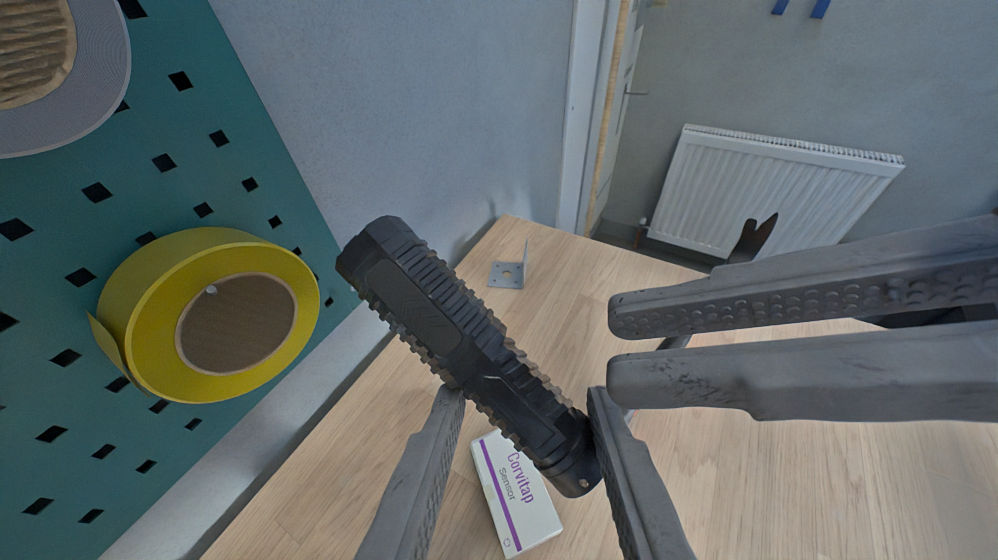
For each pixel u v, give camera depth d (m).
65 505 0.239
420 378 0.476
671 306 0.114
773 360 0.086
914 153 1.133
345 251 0.135
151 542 0.325
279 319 0.268
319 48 0.311
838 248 0.098
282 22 0.279
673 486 0.370
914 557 0.320
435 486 0.112
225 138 0.269
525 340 0.507
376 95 0.380
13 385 0.200
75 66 0.145
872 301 0.093
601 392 0.148
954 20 0.928
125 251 0.223
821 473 0.370
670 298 0.115
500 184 0.712
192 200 0.245
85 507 0.250
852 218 1.253
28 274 0.191
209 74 0.231
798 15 1.065
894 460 0.374
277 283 0.258
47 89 0.140
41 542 0.235
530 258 0.625
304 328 0.290
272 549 0.354
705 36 1.207
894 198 1.233
